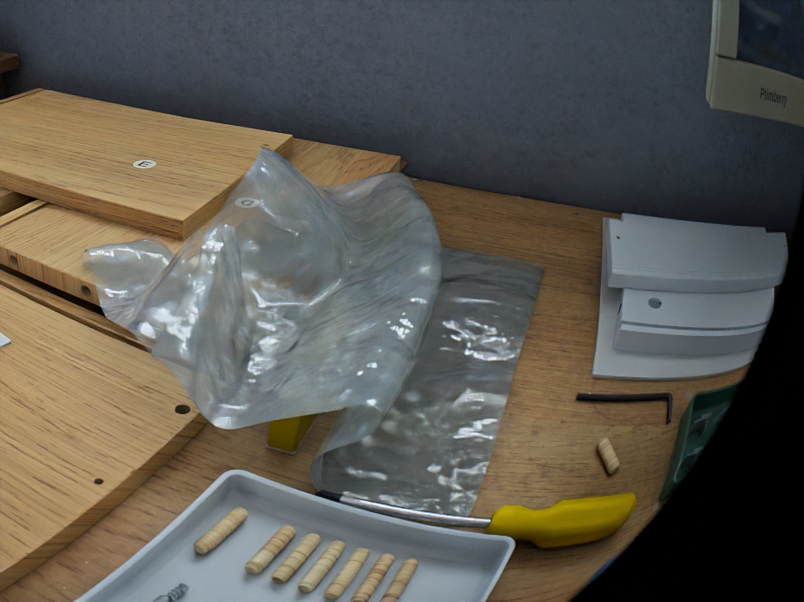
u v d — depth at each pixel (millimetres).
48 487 242
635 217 411
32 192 510
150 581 198
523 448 239
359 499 223
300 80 668
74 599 188
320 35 643
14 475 249
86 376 326
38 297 405
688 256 309
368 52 614
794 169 270
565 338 319
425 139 594
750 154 343
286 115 686
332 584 178
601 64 464
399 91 602
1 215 517
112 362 339
